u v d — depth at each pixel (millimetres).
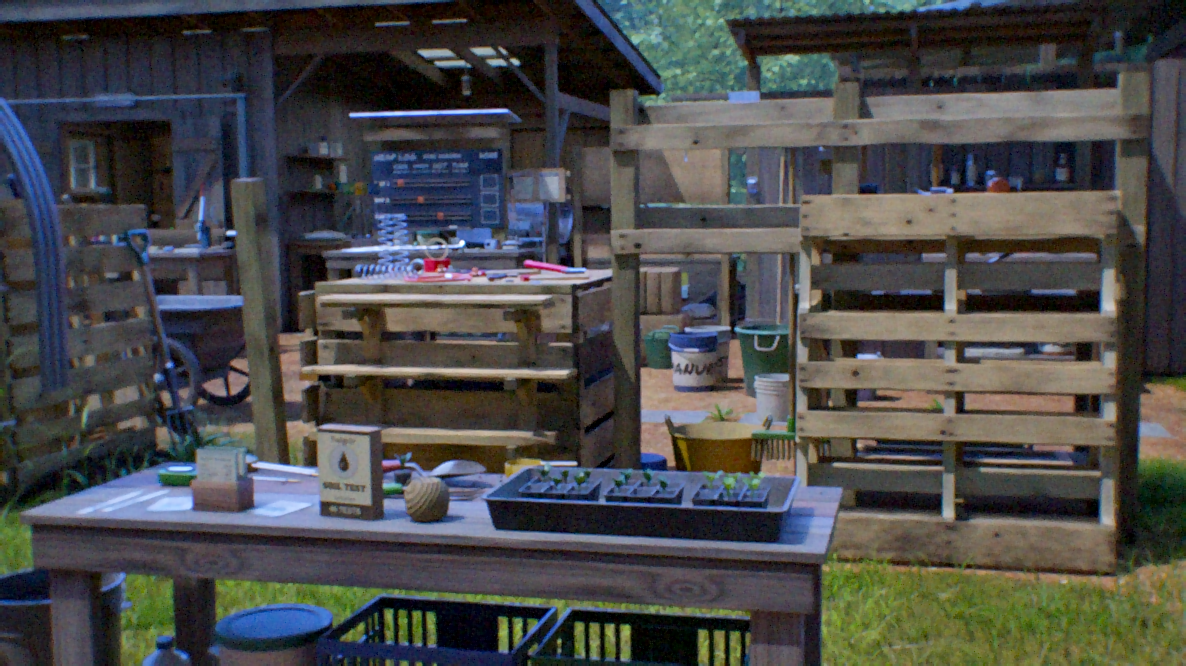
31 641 2844
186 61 12466
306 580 2428
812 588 2210
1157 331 8572
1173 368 8572
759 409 7246
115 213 6003
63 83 12791
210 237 10887
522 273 5468
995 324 4315
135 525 2492
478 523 2422
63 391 5657
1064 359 7981
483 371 4643
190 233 11264
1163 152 8456
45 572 3108
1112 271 4290
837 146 4681
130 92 12599
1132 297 4503
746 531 2257
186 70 12475
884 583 4129
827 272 4554
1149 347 8593
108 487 2777
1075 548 4223
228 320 7435
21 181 2688
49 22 12810
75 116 12773
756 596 2233
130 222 6117
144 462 5975
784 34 8491
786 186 8863
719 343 8700
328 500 2481
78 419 5759
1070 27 8122
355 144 14110
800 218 4497
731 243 4784
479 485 2750
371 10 12008
